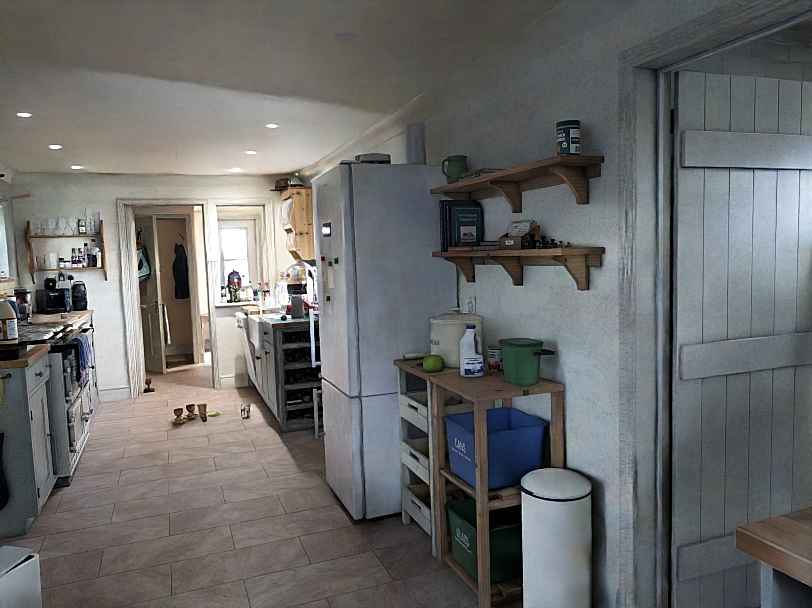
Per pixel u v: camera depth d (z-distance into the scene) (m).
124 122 3.777
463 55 2.698
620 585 2.179
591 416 2.304
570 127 2.130
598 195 2.188
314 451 4.355
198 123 3.873
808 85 2.213
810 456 2.357
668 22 1.844
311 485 3.713
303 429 4.884
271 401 5.182
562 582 2.168
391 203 3.061
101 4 2.039
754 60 2.439
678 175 2.043
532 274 2.613
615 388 2.169
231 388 6.554
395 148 4.016
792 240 2.242
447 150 3.300
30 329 4.155
